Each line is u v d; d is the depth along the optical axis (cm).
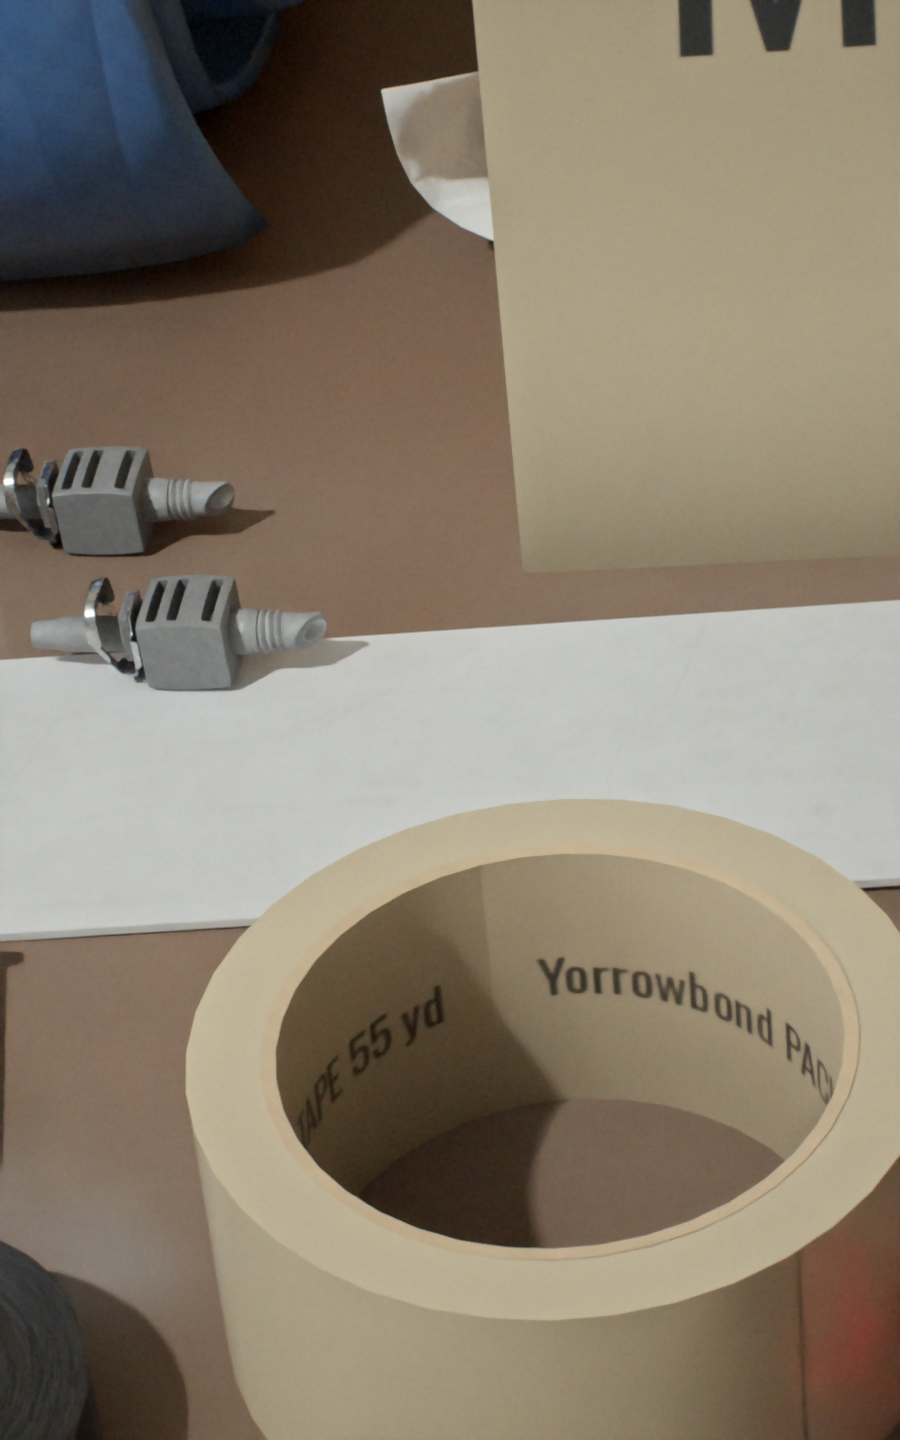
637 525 70.3
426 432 74.5
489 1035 59.8
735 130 65.2
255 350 77.1
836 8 63.7
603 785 66.0
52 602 71.5
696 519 70.1
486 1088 60.4
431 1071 59.7
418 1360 52.1
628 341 67.8
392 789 66.4
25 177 74.5
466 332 76.9
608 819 58.4
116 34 73.0
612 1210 59.0
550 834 58.2
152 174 75.2
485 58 64.5
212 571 71.8
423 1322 51.6
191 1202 59.9
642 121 65.1
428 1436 53.0
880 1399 54.8
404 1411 52.9
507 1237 58.8
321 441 74.6
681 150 65.5
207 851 65.6
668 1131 60.2
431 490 73.1
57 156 74.2
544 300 67.3
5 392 76.6
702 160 65.6
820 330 67.6
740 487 69.7
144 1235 59.4
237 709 68.3
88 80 73.2
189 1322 58.0
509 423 74.5
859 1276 52.9
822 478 69.5
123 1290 58.6
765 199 66.0
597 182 65.9
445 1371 52.0
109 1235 59.5
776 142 65.3
